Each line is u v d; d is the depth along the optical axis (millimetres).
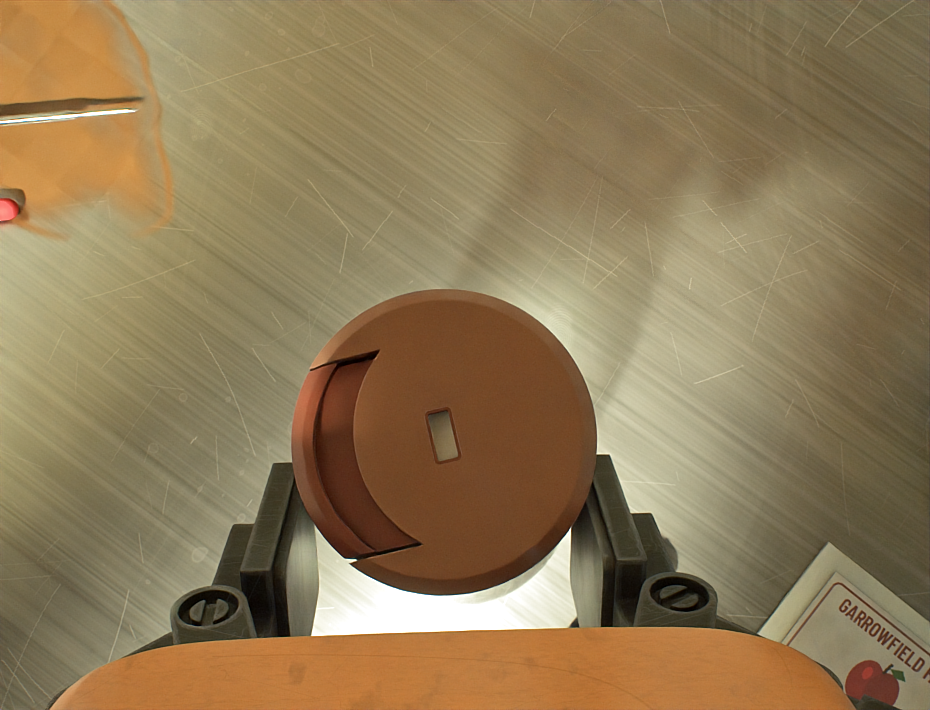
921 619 326
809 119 344
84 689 119
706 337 338
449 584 173
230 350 341
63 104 350
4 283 345
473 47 349
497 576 173
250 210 346
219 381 340
